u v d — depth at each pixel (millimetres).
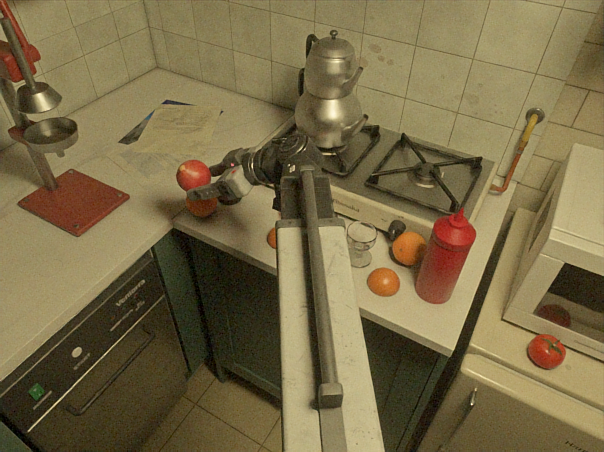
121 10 1501
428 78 1219
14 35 857
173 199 1185
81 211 1121
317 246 548
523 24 1031
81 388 1123
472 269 1034
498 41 1078
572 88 1067
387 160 1181
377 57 1256
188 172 915
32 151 1089
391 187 1102
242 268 1195
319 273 517
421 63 1204
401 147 1225
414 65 1217
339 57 1019
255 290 1230
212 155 1327
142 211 1149
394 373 1130
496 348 958
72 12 1356
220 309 1393
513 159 1235
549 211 953
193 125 1437
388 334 1044
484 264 1046
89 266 1016
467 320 1429
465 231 837
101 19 1449
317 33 1304
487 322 1004
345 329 499
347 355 476
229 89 1608
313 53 1043
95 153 1322
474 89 1175
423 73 1217
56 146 979
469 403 909
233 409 1713
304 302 524
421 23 1142
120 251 1050
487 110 1190
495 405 939
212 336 1552
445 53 1157
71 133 1032
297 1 1275
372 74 1294
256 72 1501
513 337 978
